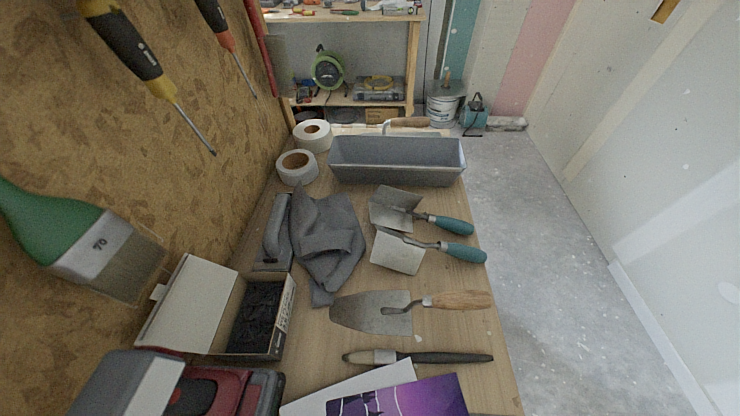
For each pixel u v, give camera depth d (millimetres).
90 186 286
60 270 220
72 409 196
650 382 1006
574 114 1606
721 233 891
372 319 461
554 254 1390
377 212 584
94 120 288
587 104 1503
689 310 978
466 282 504
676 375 1008
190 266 401
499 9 1636
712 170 919
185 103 417
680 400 967
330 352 428
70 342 271
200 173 454
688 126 996
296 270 530
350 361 406
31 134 237
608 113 1358
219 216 509
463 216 614
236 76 555
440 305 403
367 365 415
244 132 591
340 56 2020
